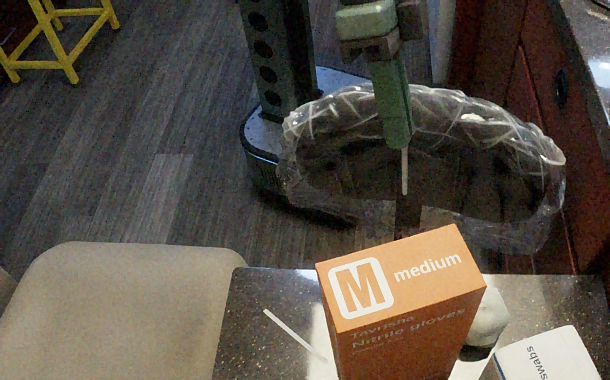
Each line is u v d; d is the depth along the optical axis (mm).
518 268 1041
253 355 612
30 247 1600
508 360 490
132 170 1786
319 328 631
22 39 2263
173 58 2174
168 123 1923
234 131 1878
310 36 1410
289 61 1357
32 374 862
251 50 1343
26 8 2265
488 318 570
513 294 647
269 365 604
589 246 664
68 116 1987
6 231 1644
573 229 729
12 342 875
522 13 1009
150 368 875
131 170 1786
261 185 1595
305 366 602
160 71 2123
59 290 962
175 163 1796
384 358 452
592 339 604
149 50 2225
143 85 2073
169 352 889
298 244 1575
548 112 854
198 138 1866
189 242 1593
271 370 600
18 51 2096
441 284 395
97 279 975
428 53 2115
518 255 1045
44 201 1719
